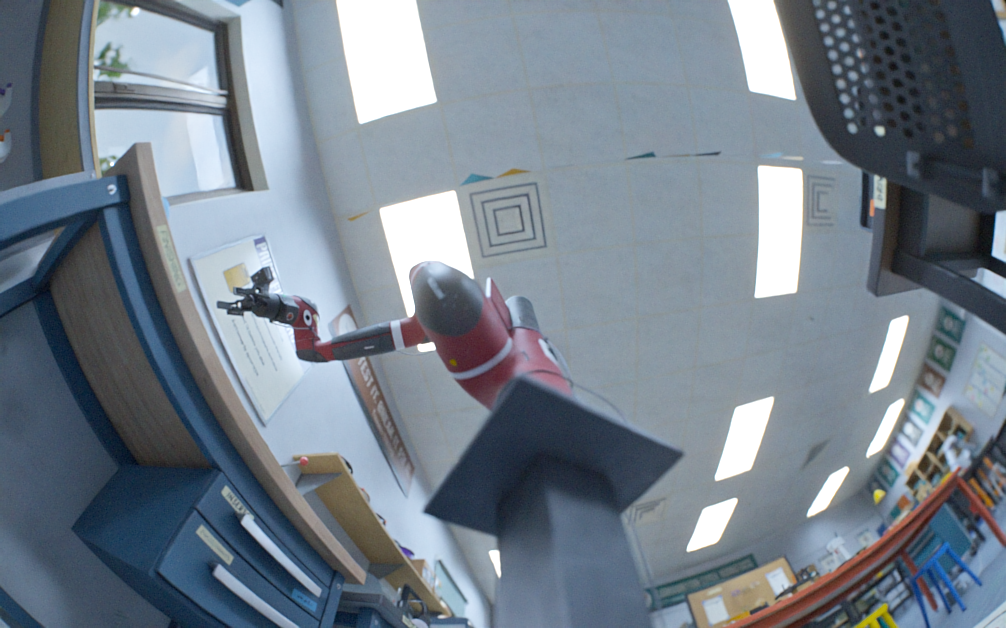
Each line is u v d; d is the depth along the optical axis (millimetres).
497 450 354
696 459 3446
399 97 1900
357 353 964
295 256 1765
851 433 3486
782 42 1425
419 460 3360
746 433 3290
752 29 1434
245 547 493
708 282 2505
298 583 601
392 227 2334
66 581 264
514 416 333
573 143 2066
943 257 227
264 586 499
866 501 4115
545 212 2293
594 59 1763
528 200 2260
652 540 4217
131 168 302
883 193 239
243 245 1309
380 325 981
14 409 259
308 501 1520
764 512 4177
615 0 1509
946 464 2036
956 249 238
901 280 289
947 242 238
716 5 1394
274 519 609
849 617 1314
